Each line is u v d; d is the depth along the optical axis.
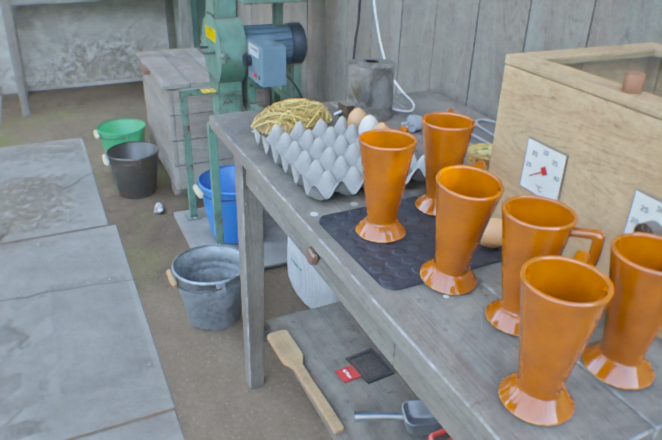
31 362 1.716
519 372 0.582
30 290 2.026
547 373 0.552
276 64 1.824
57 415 1.544
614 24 1.065
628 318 0.587
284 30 2.055
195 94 2.255
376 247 0.850
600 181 0.729
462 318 0.717
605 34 1.086
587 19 1.116
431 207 0.938
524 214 0.688
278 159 1.068
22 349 1.763
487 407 0.591
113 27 4.104
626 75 0.677
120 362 1.729
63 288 2.043
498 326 0.696
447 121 0.933
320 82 2.257
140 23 4.168
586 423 0.575
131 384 1.652
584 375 0.634
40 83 4.058
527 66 0.805
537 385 0.565
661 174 0.651
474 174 0.738
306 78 2.369
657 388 0.619
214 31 1.944
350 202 0.982
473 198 0.674
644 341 0.597
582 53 0.859
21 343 1.787
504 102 0.859
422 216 0.937
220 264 1.962
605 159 0.716
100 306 1.960
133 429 1.512
